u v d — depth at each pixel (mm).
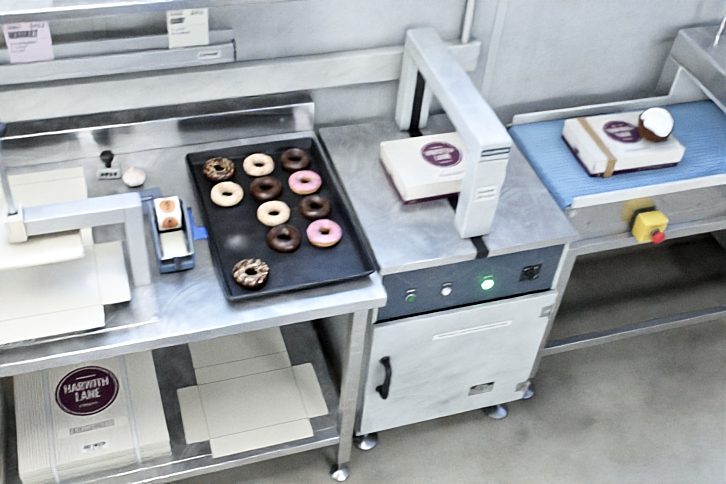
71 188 2375
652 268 3723
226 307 2172
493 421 3084
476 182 2284
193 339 2127
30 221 1954
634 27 2951
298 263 2300
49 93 2404
